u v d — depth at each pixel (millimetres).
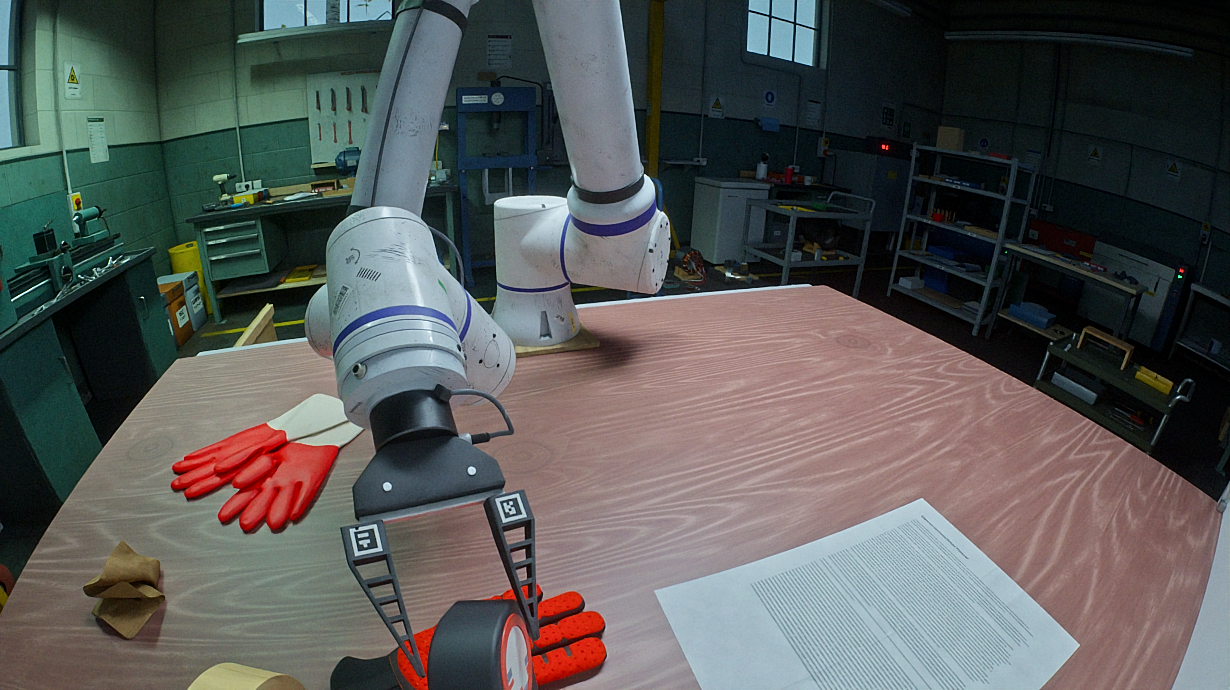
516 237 909
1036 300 4378
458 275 4200
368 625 402
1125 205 3477
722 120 4654
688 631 418
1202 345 2673
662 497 601
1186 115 2446
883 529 528
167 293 2549
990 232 3084
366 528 262
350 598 428
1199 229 2628
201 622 360
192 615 364
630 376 901
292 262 3780
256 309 3392
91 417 1842
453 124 3825
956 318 3602
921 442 696
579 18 535
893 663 359
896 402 817
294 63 3125
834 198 4837
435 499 292
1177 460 1577
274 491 548
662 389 858
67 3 1392
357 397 303
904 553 488
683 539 533
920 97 5437
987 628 371
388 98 473
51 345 1245
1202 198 2518
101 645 292
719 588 465
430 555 496
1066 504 520
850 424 752
